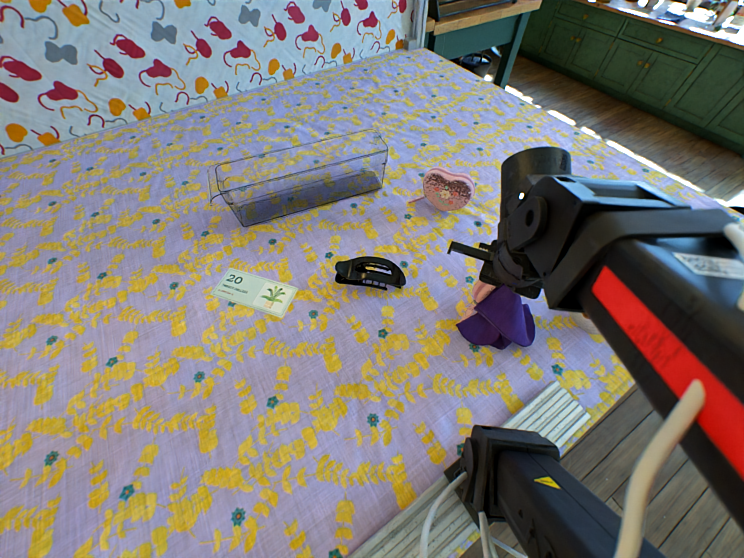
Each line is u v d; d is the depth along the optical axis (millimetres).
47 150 849
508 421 419
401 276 559
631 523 97
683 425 99
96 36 766
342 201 712
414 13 1161
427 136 867
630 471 1103
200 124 920
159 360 495
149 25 803
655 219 144
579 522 174
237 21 897
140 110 918
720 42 2017
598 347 499
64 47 749
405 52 1223
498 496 257
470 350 498
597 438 1165
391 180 755
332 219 678
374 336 515
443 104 973
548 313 536
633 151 2243
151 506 385
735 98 2071
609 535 165
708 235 133
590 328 496
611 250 145
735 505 87
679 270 118
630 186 189
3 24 678
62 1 700
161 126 916
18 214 699
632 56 2447
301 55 1056
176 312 546
